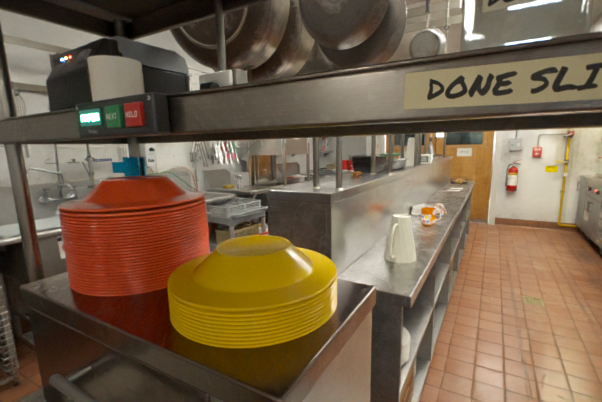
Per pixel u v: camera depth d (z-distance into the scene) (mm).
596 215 4093
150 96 328
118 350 476
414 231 1888
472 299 2980
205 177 4075
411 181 2301
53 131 474
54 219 2489
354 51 918
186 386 404
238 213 3149
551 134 5069
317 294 447
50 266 2092
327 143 6782
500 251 4278
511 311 2752
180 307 430
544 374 2000
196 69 3897
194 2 671
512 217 5535
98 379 521
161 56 641
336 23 792
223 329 405
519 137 5302
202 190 4117
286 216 1278
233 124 306
